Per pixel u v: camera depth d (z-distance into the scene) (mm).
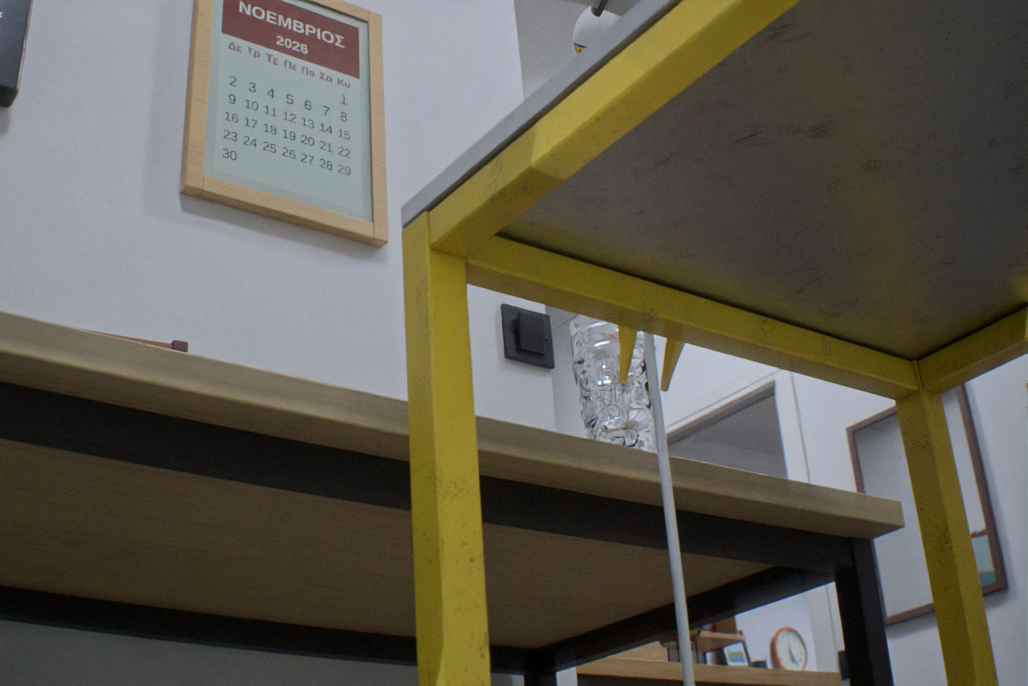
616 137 621
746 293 827
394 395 1674
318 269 1697
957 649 834
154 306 1538
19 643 1273
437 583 624
